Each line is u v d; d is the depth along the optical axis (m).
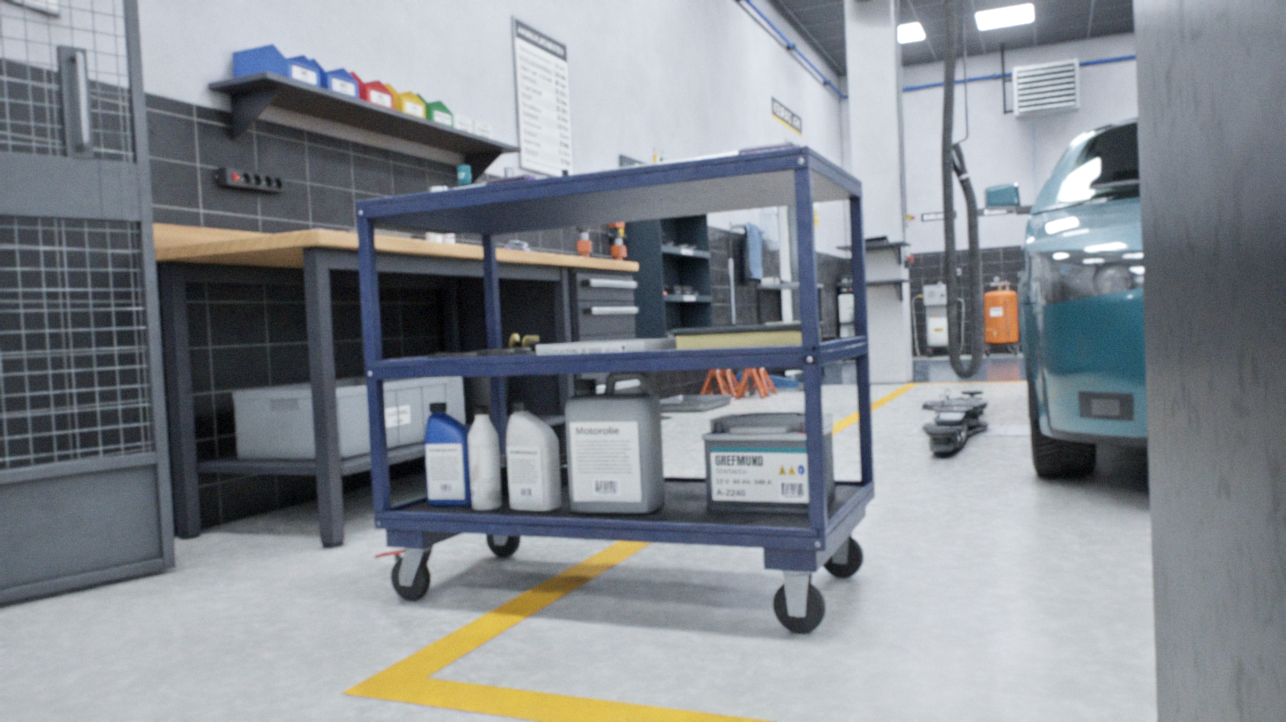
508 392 4.210
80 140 2.333
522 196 1.879
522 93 5.015
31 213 2.257
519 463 2.039
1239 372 0.461
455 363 1.962
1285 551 0.380
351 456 2.905
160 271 2.892
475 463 2.070
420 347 4.143
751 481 1.906
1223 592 0.528
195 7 3.107
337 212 3.686
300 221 3.502
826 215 11.908
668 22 7.060
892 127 7.793
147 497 2.451
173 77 3.020
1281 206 0.367
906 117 12.544
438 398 3.344
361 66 3.856
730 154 1.762
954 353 7.341
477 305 4.252
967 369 7.377
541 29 5.258
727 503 1.929
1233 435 0.482
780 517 1.849
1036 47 11.878
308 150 3.552
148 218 2.448
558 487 2.046
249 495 3.239
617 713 1.434
